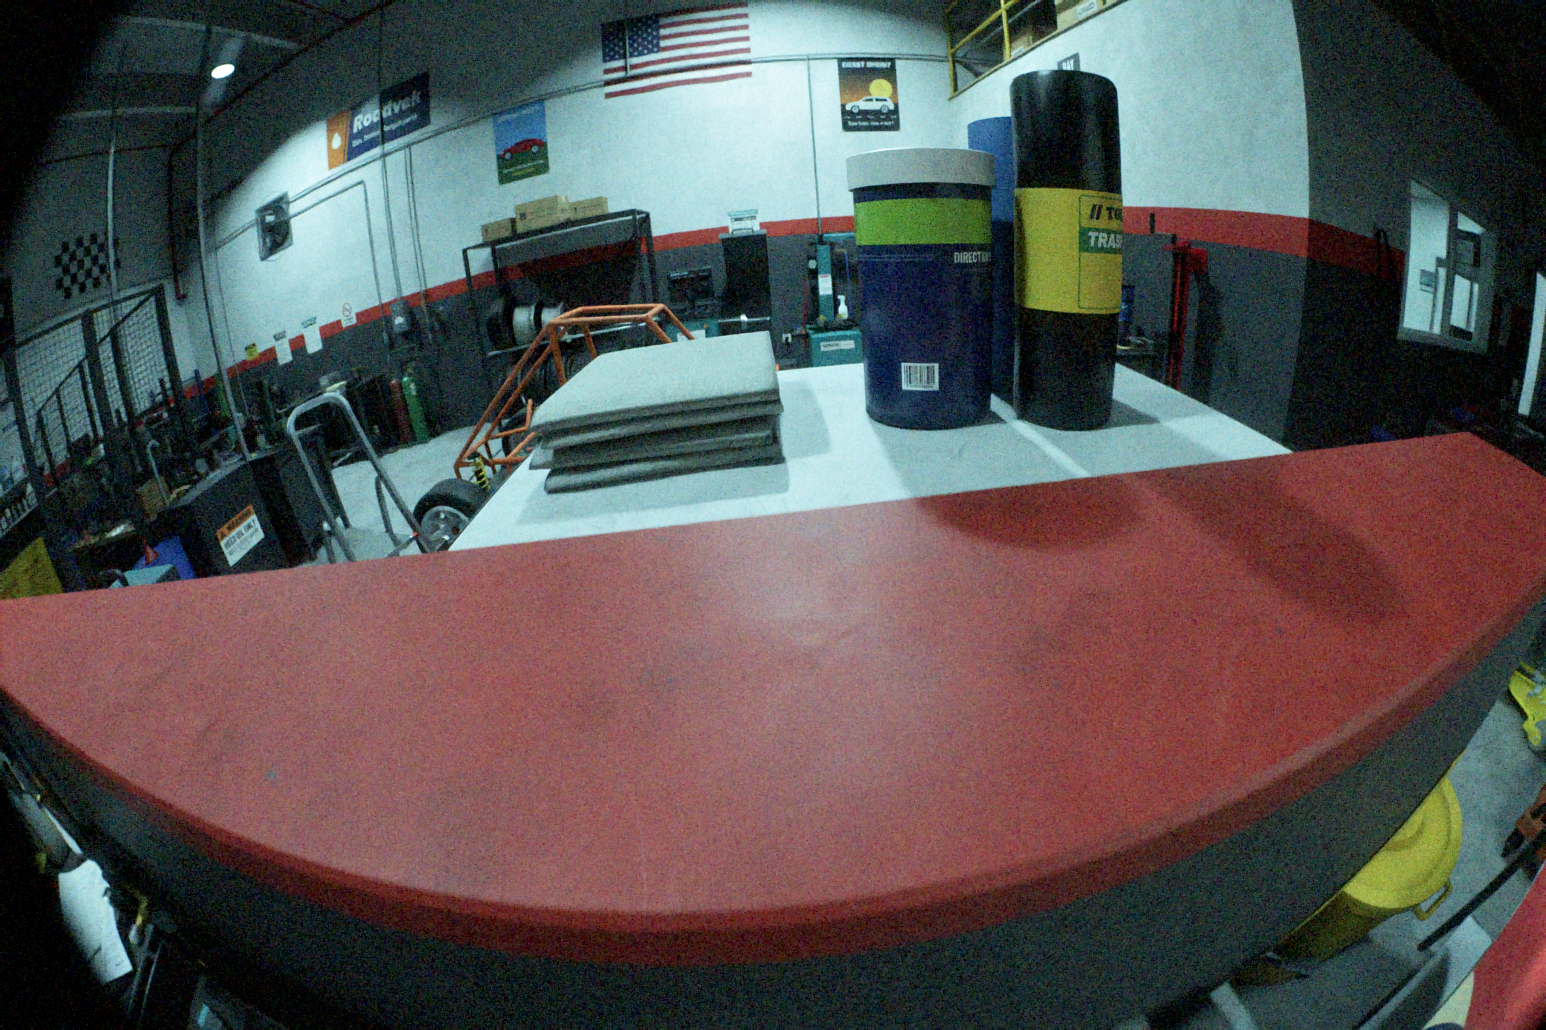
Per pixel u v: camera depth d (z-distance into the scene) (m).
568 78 4.208
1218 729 0.151
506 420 5.683
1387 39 1.040
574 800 0.148
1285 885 0.286
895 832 0.138
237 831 0.102
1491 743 1.009
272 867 0.104
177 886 0.181
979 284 0.426
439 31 3.569
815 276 5.316
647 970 0.157
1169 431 0.447
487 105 4.149
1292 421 1.849
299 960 0.212
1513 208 1.401
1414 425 1.991
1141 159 2.383
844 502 0.364
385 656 0.205
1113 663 0.188
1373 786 0.224
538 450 0.419
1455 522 0.229
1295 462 0.329
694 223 5.132
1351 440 1.950
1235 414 2.156
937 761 0.159
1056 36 2.714
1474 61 1.187
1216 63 1.599
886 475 0.397
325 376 4.717
